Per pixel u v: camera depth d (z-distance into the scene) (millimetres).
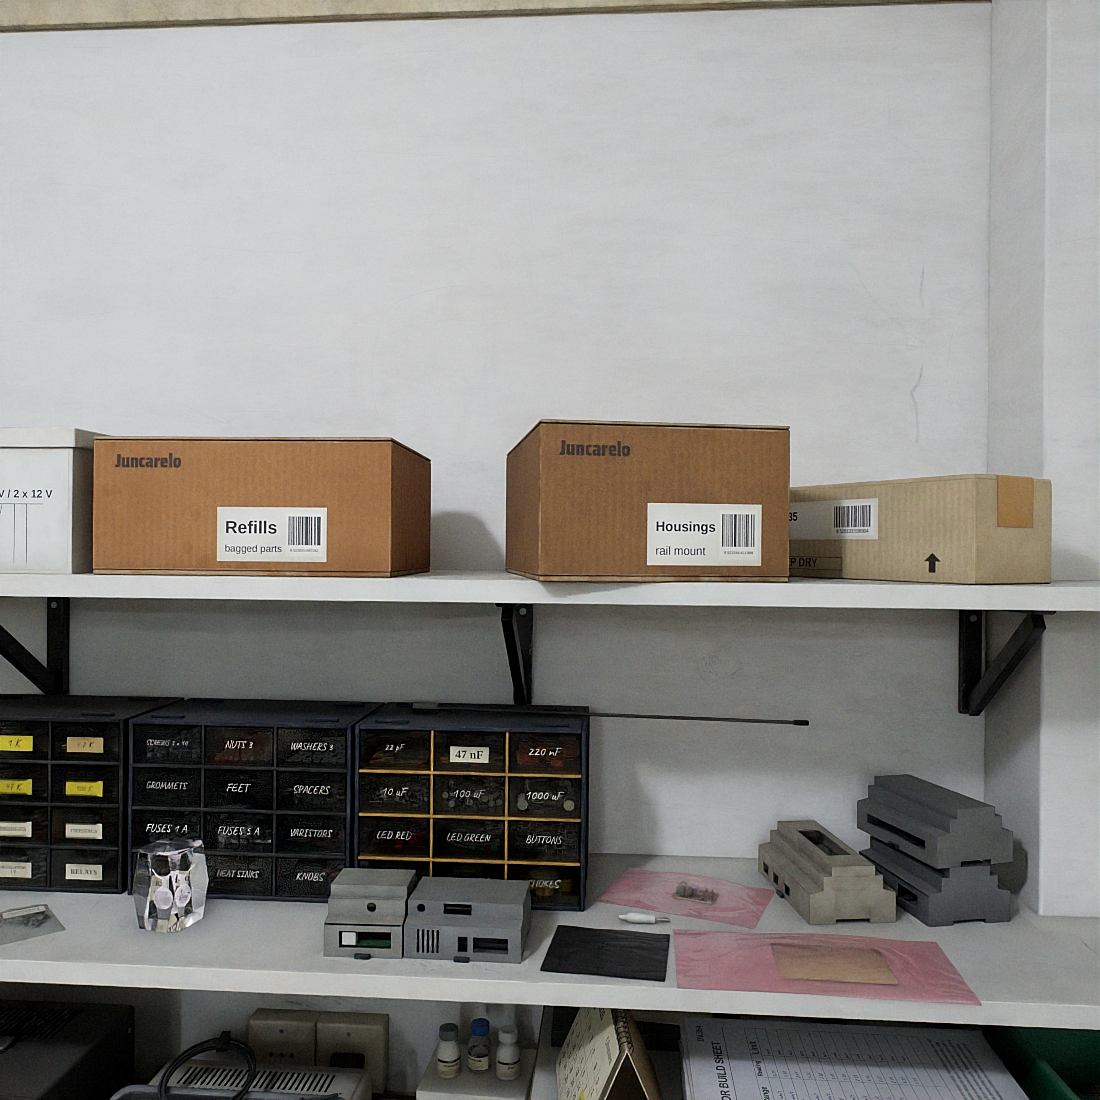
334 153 1176
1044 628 930
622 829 1150
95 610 1198
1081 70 968
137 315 1194
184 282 1190
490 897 873
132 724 996
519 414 1159
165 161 1192
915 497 845
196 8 1173
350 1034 1143
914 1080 858
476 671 1163
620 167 1151
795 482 1135
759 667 1138
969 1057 898
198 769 1114
